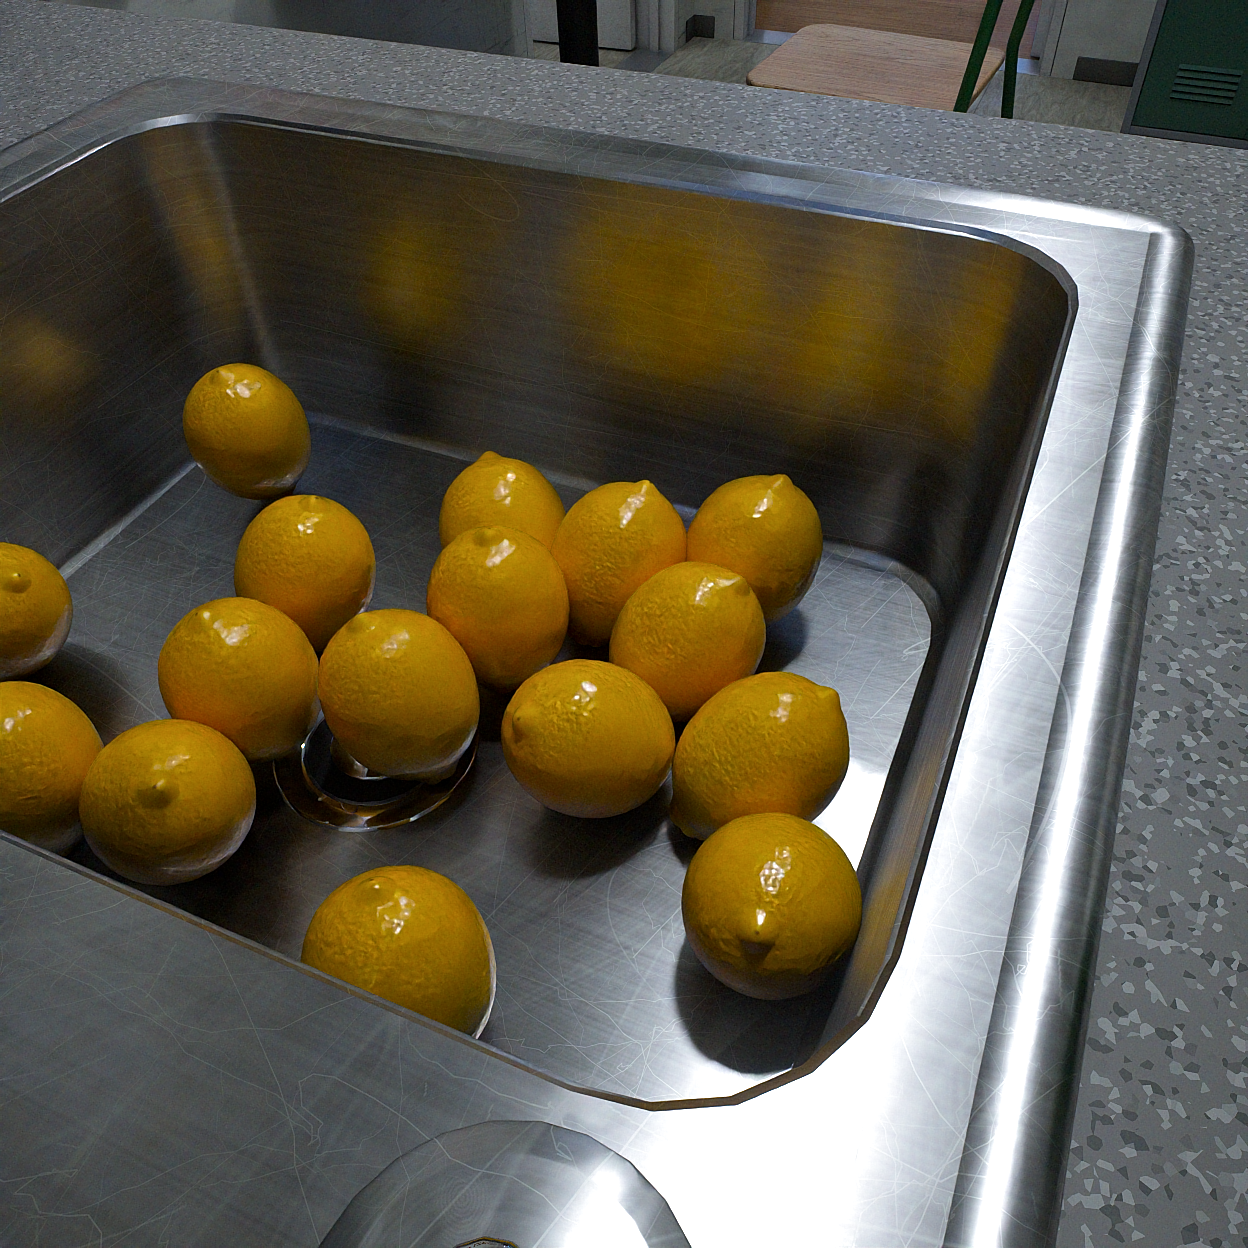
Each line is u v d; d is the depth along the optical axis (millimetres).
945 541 517
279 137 541
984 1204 183
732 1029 383
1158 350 366
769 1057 375
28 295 511
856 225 452
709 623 429
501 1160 185
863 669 500
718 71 3116
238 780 397
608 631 483
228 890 428
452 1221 178
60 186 513
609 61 3200
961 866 230
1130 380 355
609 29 3222
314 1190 189
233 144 554
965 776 247
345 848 440
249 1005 213
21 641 469
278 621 432
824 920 343
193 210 574
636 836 440
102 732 487
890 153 494
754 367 514
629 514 465
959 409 481
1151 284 398
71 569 563
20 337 512
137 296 569
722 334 510
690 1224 183
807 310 485
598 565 465
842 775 405
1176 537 305
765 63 1866
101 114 550
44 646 480
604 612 474
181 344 603
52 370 532
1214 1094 198
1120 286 399
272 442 545
